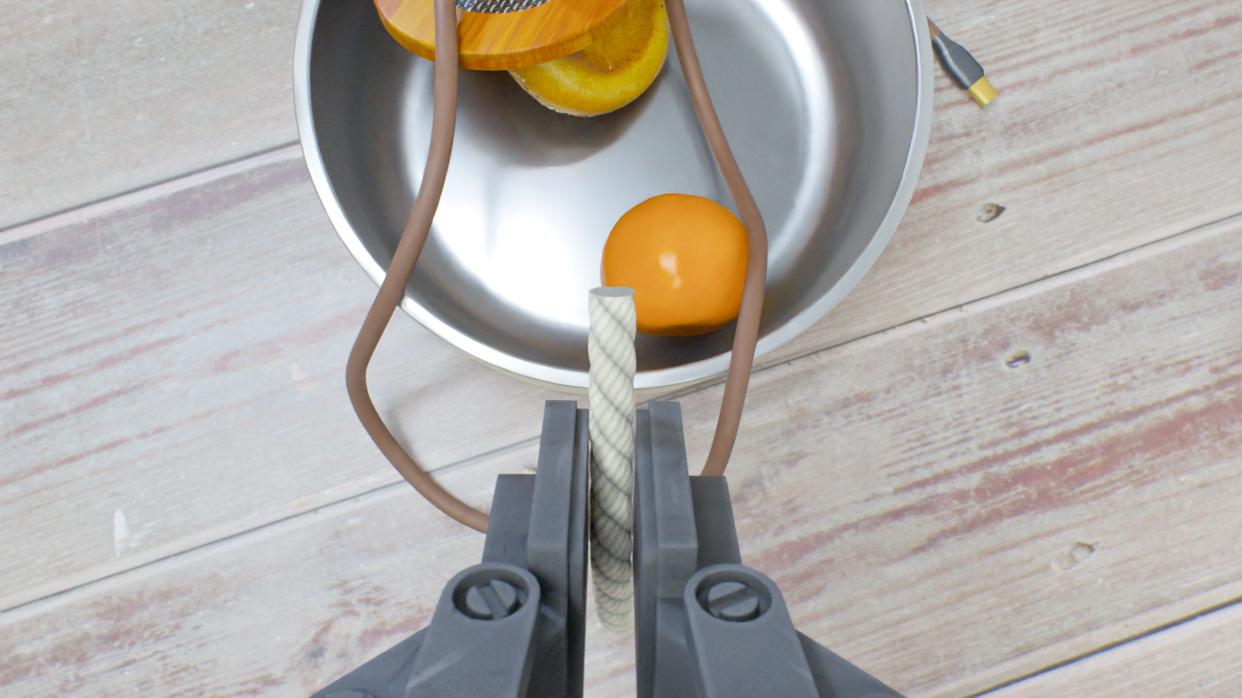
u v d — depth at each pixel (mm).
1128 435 410
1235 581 406
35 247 401
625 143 405
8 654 384
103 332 398
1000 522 404
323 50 345
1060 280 416
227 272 403
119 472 393
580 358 389
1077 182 421
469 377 402
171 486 393
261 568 391
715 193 404
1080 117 424
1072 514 406
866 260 332
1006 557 403
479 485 398
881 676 396
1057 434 409
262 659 387
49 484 391
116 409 395
